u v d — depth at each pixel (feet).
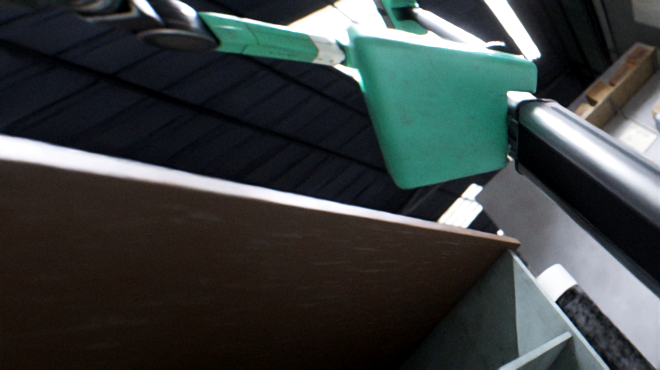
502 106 1.585
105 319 0.928
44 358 0.870
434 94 1.249
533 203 8.369
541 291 2.406
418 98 1.204
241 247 1.114
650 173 1.204
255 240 1.138
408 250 1.774
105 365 0.980
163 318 1.037
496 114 1.579
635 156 1.335
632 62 9.821
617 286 6.566
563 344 2.049
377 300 1.776
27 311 0.805
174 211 0.930
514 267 2.577
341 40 1.937
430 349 2.309
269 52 1.617
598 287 6.635
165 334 1.063
